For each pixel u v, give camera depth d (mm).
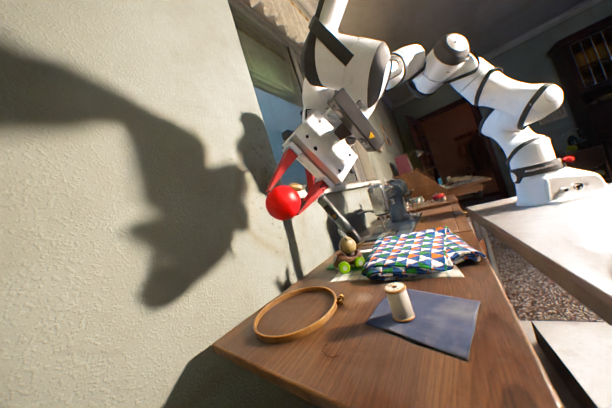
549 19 2447
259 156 652
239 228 523
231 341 339
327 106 588
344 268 490
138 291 331
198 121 508
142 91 418
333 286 448
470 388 155
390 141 2691
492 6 1976
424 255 388
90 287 288
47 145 289
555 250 334
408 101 3691
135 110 398
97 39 374
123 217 341
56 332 252
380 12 1706
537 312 1009
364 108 397
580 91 2290
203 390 363
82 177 312
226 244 483
